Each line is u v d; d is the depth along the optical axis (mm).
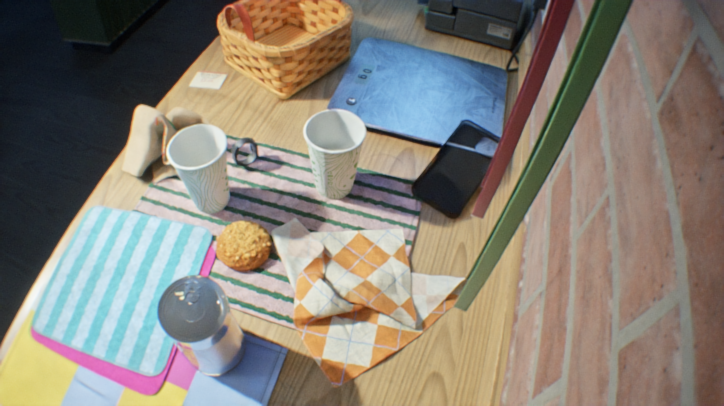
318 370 528
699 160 192
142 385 491
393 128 745
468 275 471
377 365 535
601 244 311
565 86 276
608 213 314
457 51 928
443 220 668
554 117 282
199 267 591
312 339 546
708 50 195
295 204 667
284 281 592
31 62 2372
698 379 147
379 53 870
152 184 677
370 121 752
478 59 916
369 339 549
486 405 457
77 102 2129
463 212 678
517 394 402
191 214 647
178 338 427
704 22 200
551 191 500
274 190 680
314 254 616
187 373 509
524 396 380
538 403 344
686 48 222
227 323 452
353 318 565
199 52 2385
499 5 866
